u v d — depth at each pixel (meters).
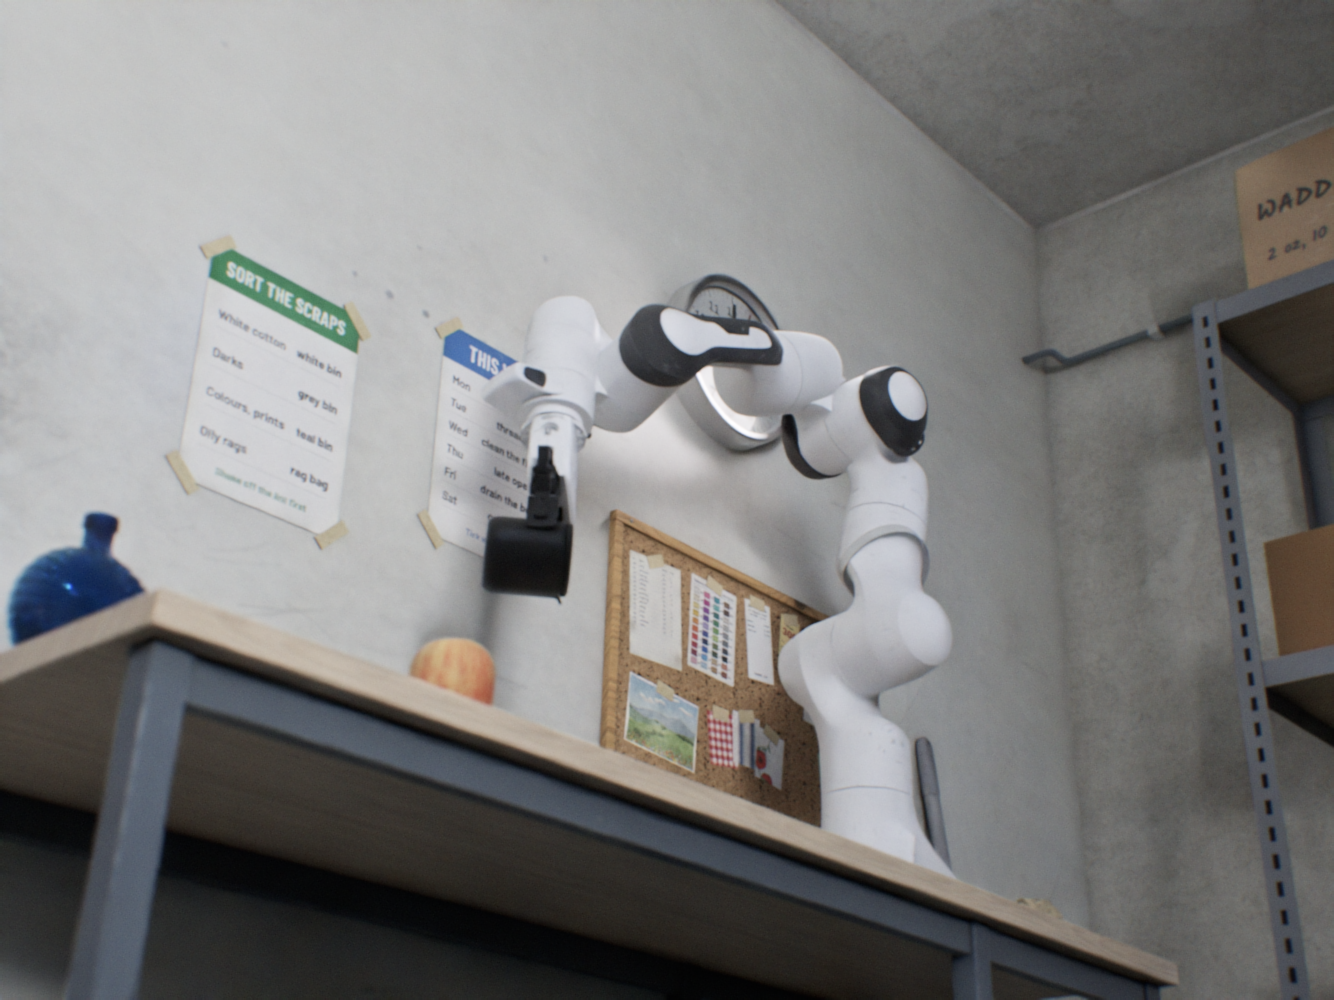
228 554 1.883
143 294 1.893
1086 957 2.095
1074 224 3.655
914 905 1.868
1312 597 2.601
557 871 1.805
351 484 2.043
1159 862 3.041
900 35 3.183
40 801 1.600
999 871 2.907
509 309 2.346
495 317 2.319
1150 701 3.157
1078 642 3.297
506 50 2.496
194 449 1.884
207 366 1.928
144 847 1.183
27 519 1.715
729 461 2.639
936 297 3.300
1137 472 3.342
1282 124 3.390
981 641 3.073
